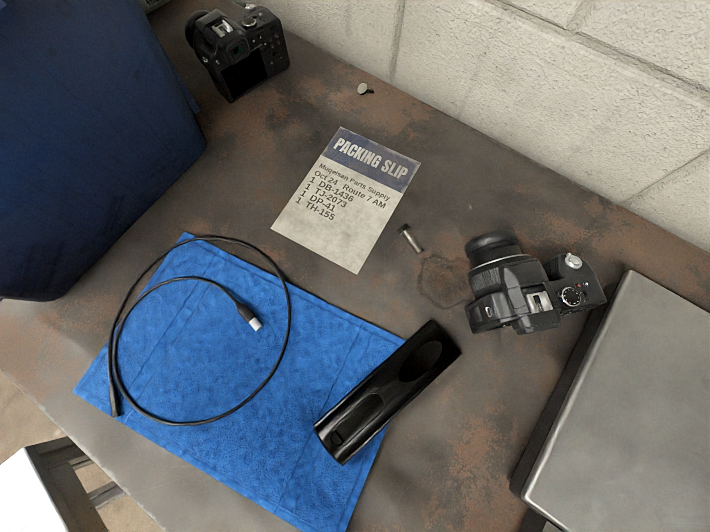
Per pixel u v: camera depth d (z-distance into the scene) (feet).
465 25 1.300
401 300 1.370
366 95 1.708
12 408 3.876
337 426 1.153
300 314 1.341
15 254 1.108
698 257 1.415
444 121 1.652
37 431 3.796
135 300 1.383
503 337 1.319
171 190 1.546
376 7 1.467
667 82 1.077
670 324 1.148
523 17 1.171
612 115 1.245
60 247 1.237
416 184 1.541
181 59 1.800
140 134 1.242
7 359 1.314
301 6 1.717
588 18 1.060
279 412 1.228
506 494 1.152
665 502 0.985
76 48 0.912
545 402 1.243
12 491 1.340
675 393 1.078
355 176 1.555
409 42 1.507
